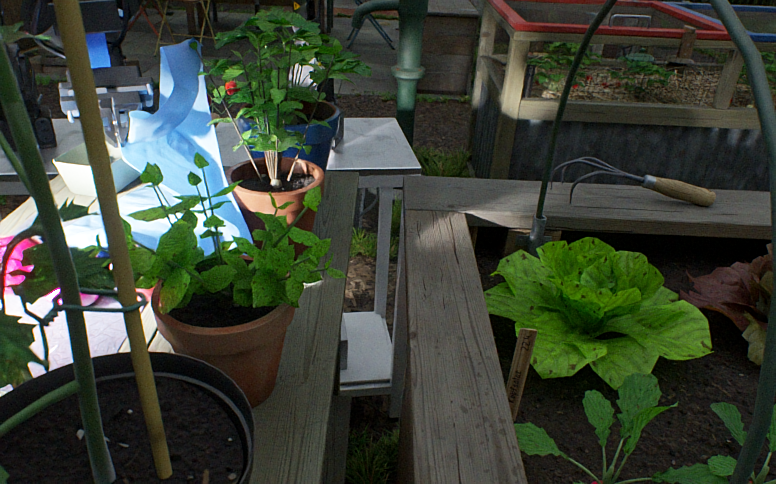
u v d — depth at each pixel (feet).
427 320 2.355
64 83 2.291
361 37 20.389
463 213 3.188
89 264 1.305
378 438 5.198
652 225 3.230
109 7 2.059
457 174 9.801
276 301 1.742
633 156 7.608
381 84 15.280
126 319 0.983
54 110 12.428
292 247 1.714
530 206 3.289
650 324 2.689
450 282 2.600
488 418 1.916
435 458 1.769
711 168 7.684
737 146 7.510
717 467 1.948
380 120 4.955
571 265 2.851
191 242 1.597
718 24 7.322
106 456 1.167
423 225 3.050
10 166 3.833
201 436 1.307
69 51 0.766
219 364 1.712
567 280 2.710
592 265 2.586
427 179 3.553
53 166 3.863
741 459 1.314
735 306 2.874
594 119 7.312
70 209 1.180
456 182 3.532
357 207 8.142
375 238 7.919
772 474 2.163
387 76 16.000
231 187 1.873
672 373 2.643
